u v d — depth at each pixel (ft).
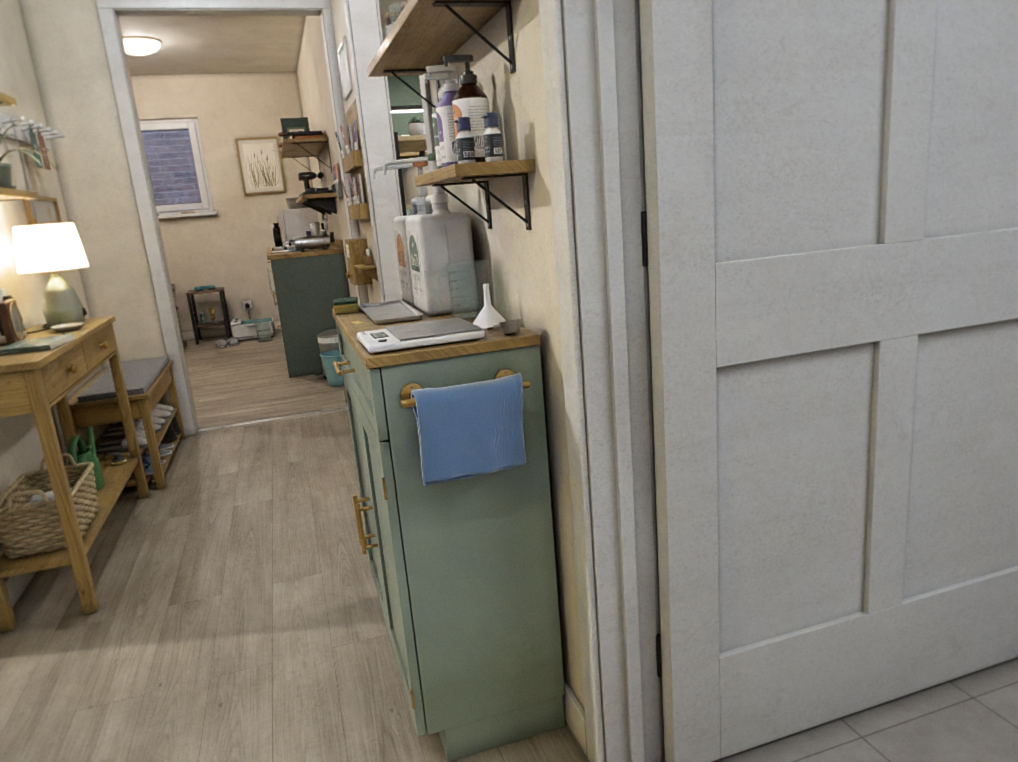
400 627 5.194
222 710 5.705
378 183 11.185
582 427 4.135
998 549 5.278
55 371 7.256
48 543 7.313
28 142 10.457
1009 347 4.888
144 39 18.410
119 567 8.302
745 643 4.702
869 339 4.441
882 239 4.339
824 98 4.041
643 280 4.039
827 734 4.956
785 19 3.866
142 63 21.326
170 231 24.103
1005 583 5.313
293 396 15.711
